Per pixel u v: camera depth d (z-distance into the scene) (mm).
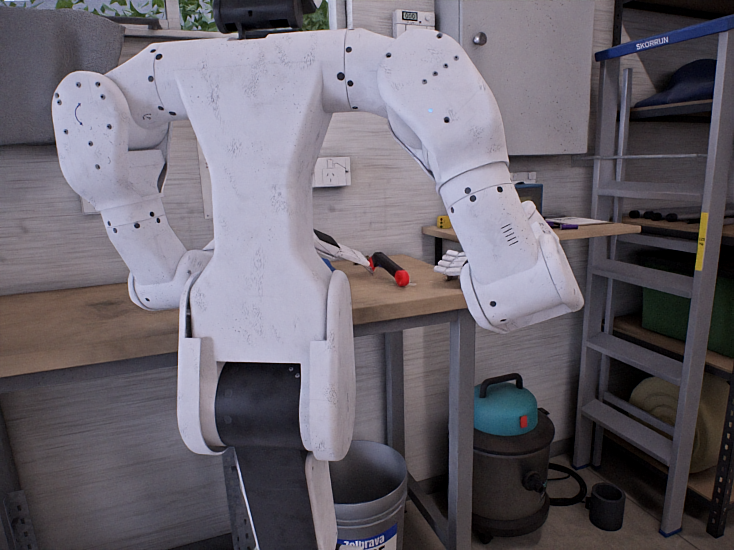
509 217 570
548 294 584
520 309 603
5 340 858
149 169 725
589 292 1748
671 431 1576
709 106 1408
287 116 613
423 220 1568
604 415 1767
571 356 1925
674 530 1555
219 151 629
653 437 1602
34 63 1035
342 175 1388
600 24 1663
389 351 1563
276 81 609
